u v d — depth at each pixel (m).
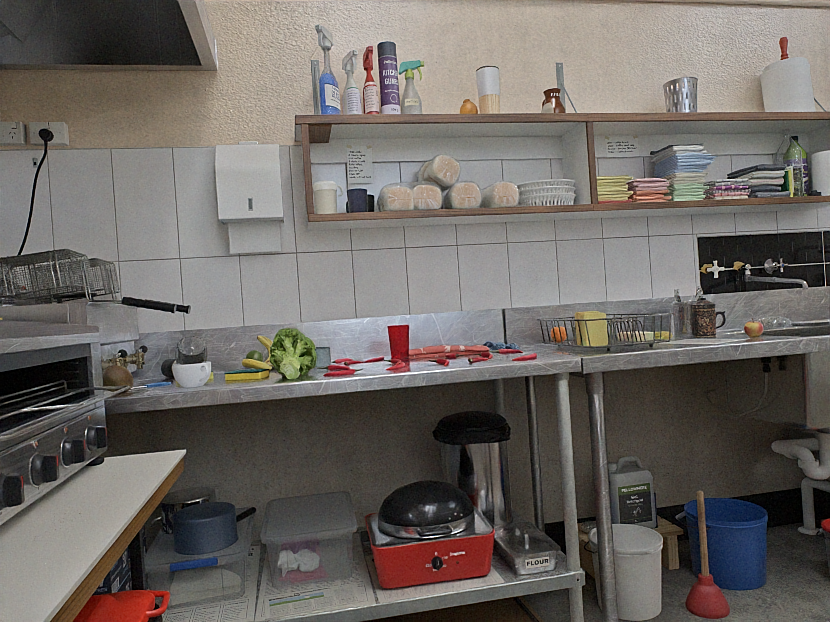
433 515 1.817
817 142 2.737
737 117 2.457
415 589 1.794
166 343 2.245
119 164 2.253
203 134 2.315
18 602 0.695
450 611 2.176
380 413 2.433
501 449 2.203
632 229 2.637
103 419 1.424
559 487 2.572
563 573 1.840
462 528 1.848
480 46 2.523
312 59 2.394
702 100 2.713
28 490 1.016
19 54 2.170
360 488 2.416
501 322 2.486
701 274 2.697
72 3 2.203
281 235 2.360
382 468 2.433
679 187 2.431
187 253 2.295
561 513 2.573
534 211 2.296
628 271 2.632
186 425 2.295
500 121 2.270
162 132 2.288
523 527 2.066
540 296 2.556
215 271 2.313
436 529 1.809
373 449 2.426
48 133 2.151
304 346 1.812
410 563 1.788
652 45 2.669
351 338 2.372
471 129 2.382
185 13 1.857
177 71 2.300
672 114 2.402
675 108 2.509
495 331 2.481
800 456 2.376
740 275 2.734
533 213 2.305
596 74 2.618
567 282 2.579
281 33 2.372
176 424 2.289
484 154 2.496
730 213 2.727
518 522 2.293
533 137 2.536
